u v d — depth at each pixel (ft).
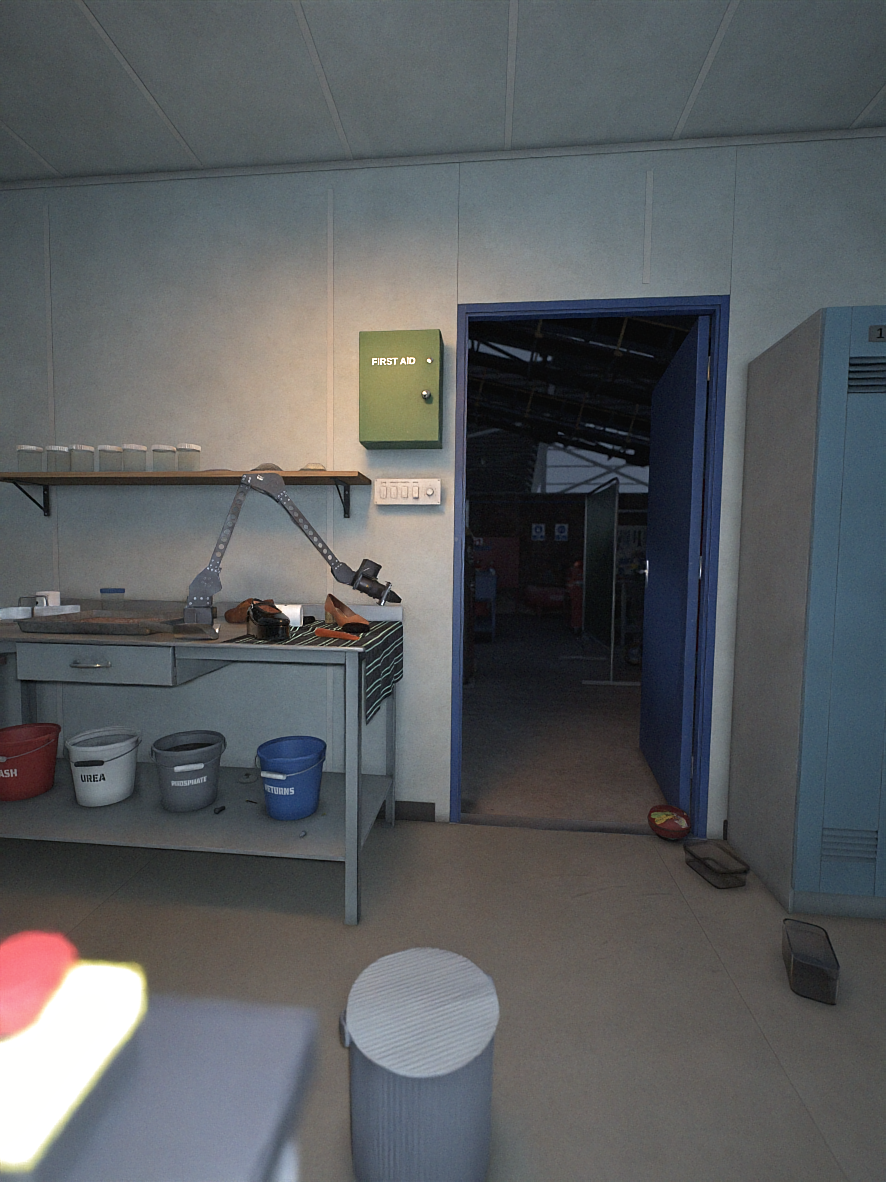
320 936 4.909
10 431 7.386
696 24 4.962
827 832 5.176
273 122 6.140
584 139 6.327
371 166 6.683
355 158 6.674
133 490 7.255
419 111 5.963
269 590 7.143
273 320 6.931
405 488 6.716
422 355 6.311
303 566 7.078
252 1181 0.725
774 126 6.103
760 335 6.357
